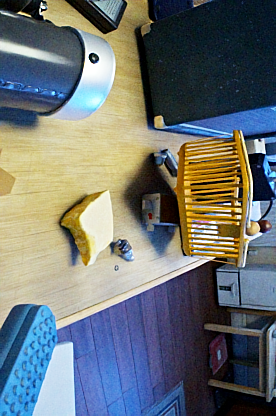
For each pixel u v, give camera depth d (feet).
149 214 1.501
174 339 7.094
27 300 1.063
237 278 8.117
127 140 1.478
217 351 8.453
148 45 1.513
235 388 7.788
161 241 1.648
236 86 1.307
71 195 1.226
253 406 8.717
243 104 1.304
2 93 0.760
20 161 1.062
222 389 8.784
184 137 1.856
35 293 1.088
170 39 1.440
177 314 7.206
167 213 1.518
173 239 1.729
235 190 1.706
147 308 6.407
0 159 1.006
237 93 1.310
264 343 7.239
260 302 7.854
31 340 0.298
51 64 0.771
